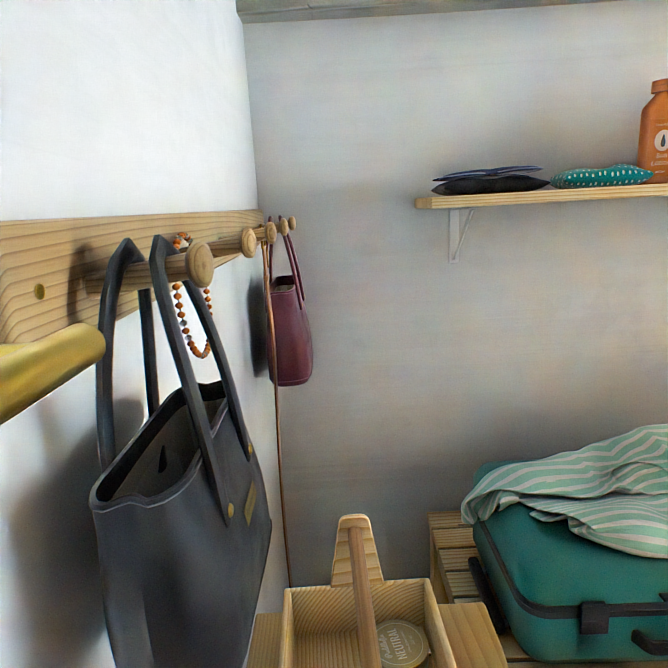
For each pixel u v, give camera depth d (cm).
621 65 112.9
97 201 37.7
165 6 56.9
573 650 86.3
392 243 121.3
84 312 30.8
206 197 70.4
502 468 102.8
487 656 65.6
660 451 101.9
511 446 133.6
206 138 72.3
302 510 137.4
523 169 102.0
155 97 51.8
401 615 69.2
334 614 68.7
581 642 86.0
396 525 138.7
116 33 43.1
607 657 86.9
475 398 130.5
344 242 121.1
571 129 115.8
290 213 119.5
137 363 43.5
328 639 68.4
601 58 112.5
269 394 121.3
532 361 128.3
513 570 89.3
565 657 86.6
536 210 119.8
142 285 31.2
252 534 34.3
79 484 33.2
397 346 127.1
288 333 97.6
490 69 112.8
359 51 111.7
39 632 28.4
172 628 26.8
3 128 27.5
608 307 125.3
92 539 34.5
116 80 42.5
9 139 27.9
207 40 76.4
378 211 119.5
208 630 27.5
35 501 28.5
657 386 130.1
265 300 101.6
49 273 27.3
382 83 113.2
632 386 130.1
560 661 87.5
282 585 127.4
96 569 34.9
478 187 102.1
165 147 54.0
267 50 111.5
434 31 110.9
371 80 113.0
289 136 115.6
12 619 26.2
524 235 121.1
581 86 113.8
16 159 28.4
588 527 82.3
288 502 136.9
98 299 32.6
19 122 28.9
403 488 136.2
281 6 103.4
